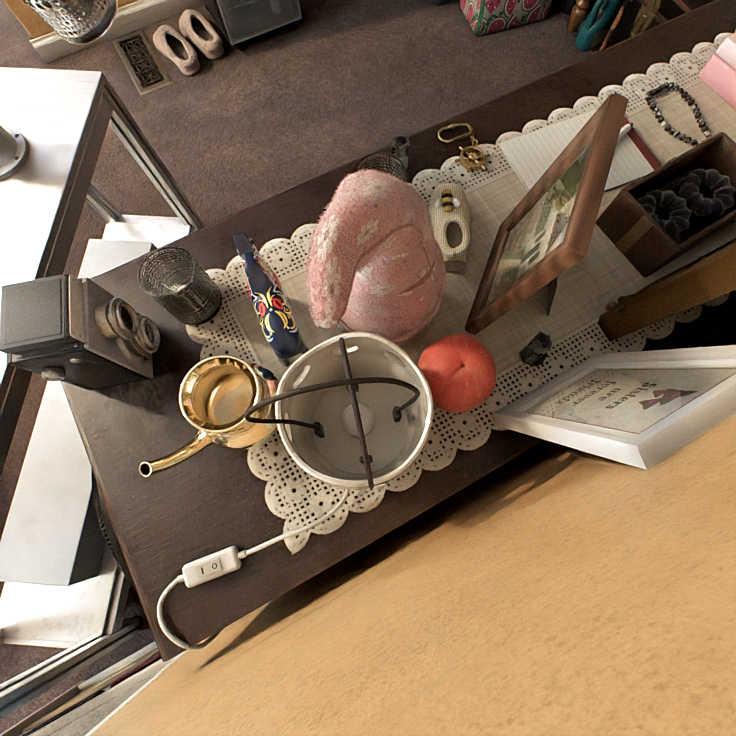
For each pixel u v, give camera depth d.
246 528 0.423
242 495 0.432
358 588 0.367
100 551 0.986
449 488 0.434
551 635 0.136
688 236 0.508
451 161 0.548
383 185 0.210
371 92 1.590
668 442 0.245
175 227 1.251
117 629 0.981
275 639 0.350
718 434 0.233
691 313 0.488
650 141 0.557
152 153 1.004
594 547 0.183
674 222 0.471
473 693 0.129
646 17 1.389
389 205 0.202
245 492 0.433
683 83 0.586
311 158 1.503
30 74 0.816
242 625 0.525
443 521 0.461
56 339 0.344
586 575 0.162
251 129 1.540
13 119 0.785
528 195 0.445
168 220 1.258
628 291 0.495
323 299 0.168
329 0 1.728
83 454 0.965
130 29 1.669
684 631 0.106
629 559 0.156
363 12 1.708
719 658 0.092
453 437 0.448
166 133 1.536
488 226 0.520
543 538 0.230
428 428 0.318
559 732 0.097
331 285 0.169
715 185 0.486
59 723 0.602
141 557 0.416
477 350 0.399
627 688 0.098
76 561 0.908
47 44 1.582
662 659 0.101
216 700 0.273
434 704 0.135
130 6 1.614
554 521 0.248
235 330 0.482
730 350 0.306
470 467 0.440
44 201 0.734
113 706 0.608
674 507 0.176
